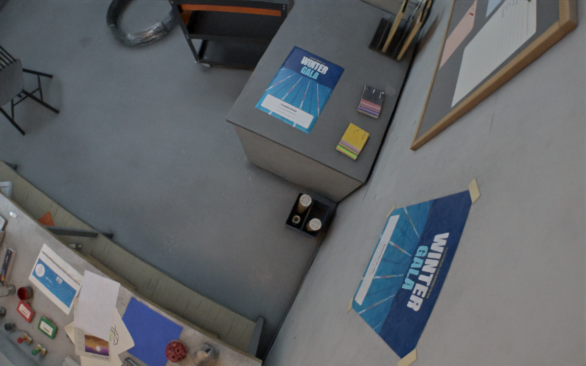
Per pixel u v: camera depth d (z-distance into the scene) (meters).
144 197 2.210
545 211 0.258
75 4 2.634
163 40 2.493
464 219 0.425
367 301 0.677
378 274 0.694
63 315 1.204
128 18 2.561
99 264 1.863
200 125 2.321
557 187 0.251
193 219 2.177
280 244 2.142
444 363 0.307
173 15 2.395
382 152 1.356
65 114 2.361
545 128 0.301
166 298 1.854
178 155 2.274
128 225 2.167
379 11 1.549
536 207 0.274
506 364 0.218
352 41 1.503
